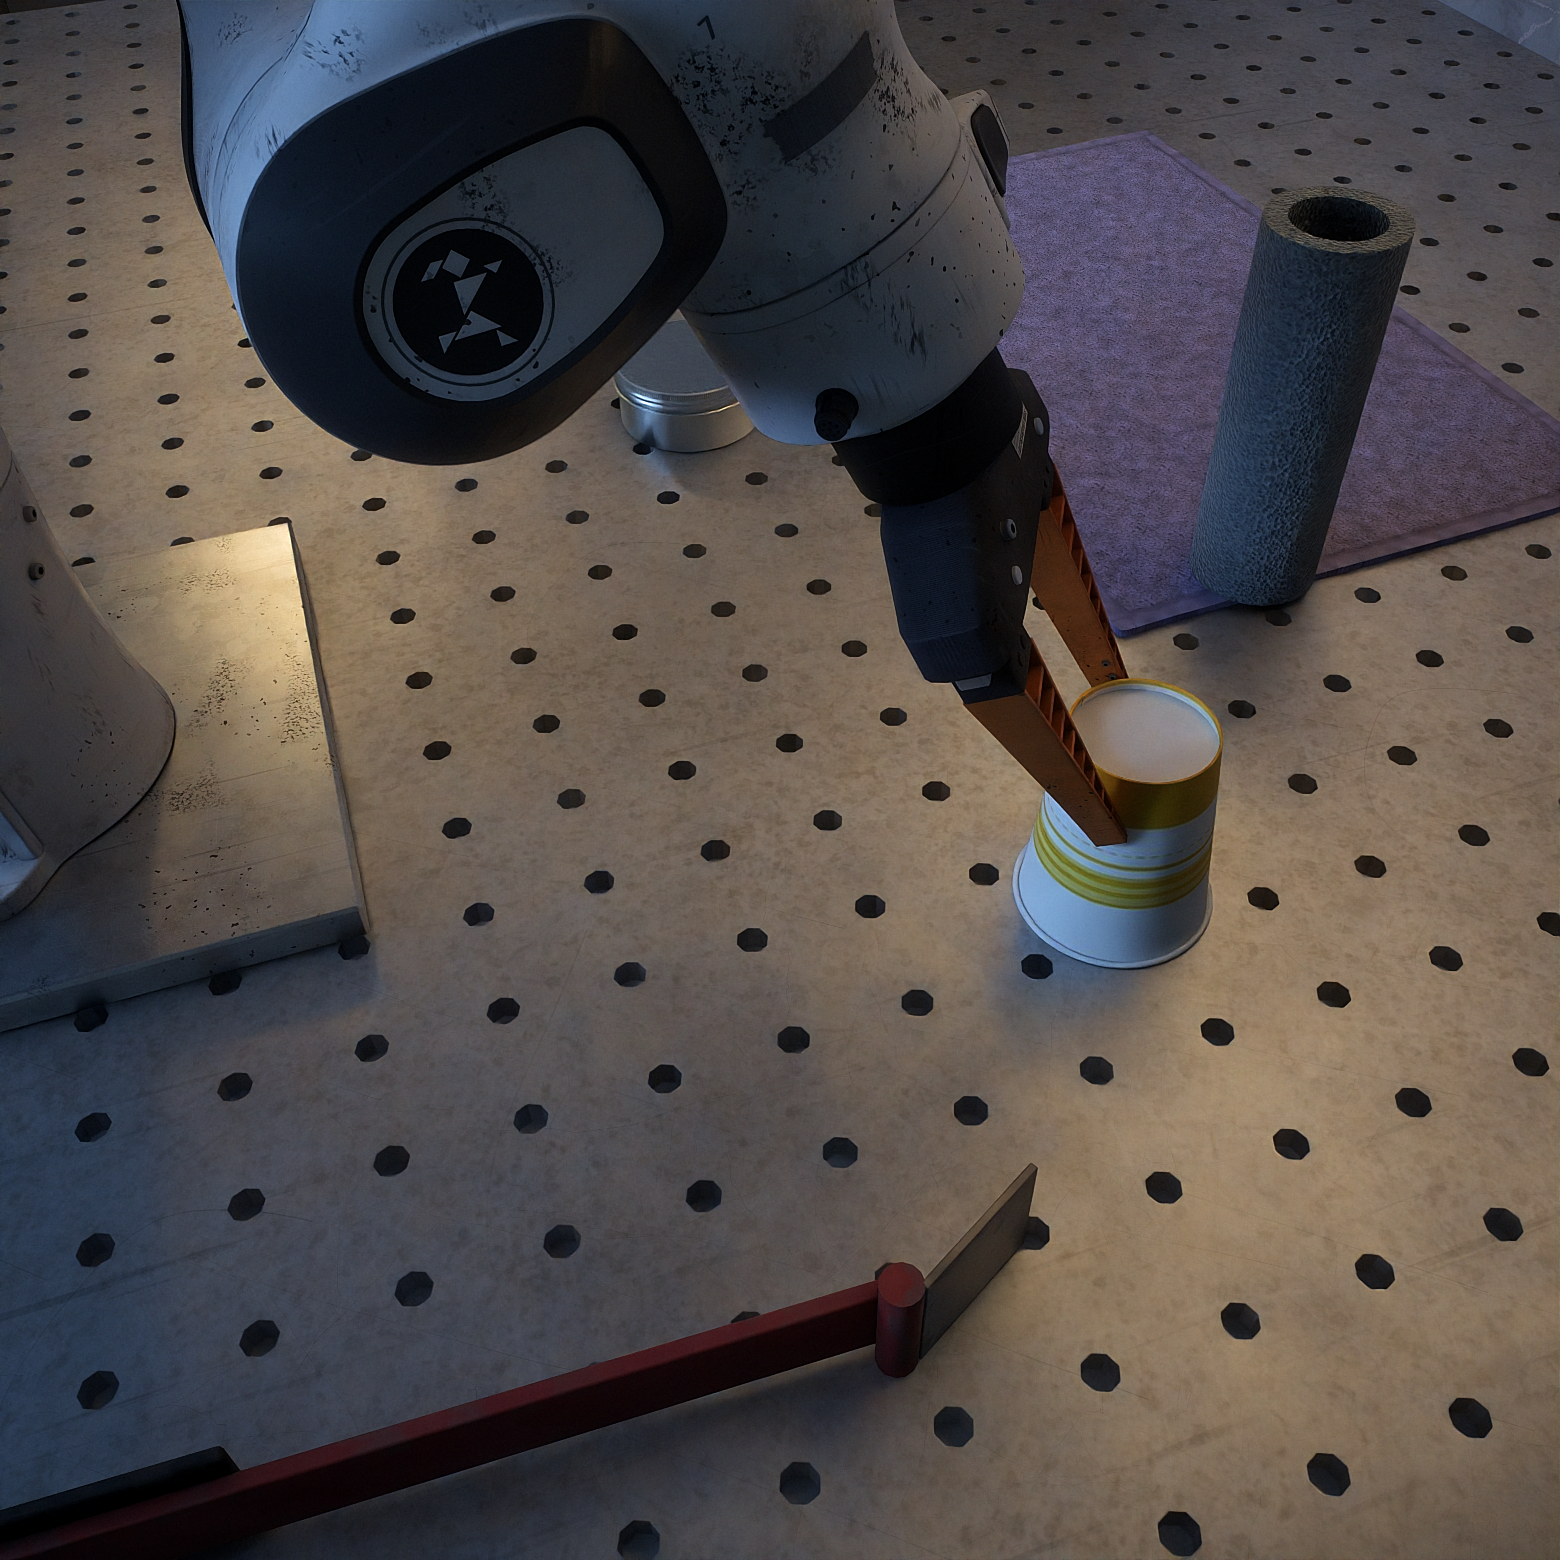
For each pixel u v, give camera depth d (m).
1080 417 0.843
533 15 0.317
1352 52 1.218
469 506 0.803
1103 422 0.839
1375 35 1.243
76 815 0.604
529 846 0.631
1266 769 0.654
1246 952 0.584
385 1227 0.510
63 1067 0.558
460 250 0.321
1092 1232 0.504
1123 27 1.267
